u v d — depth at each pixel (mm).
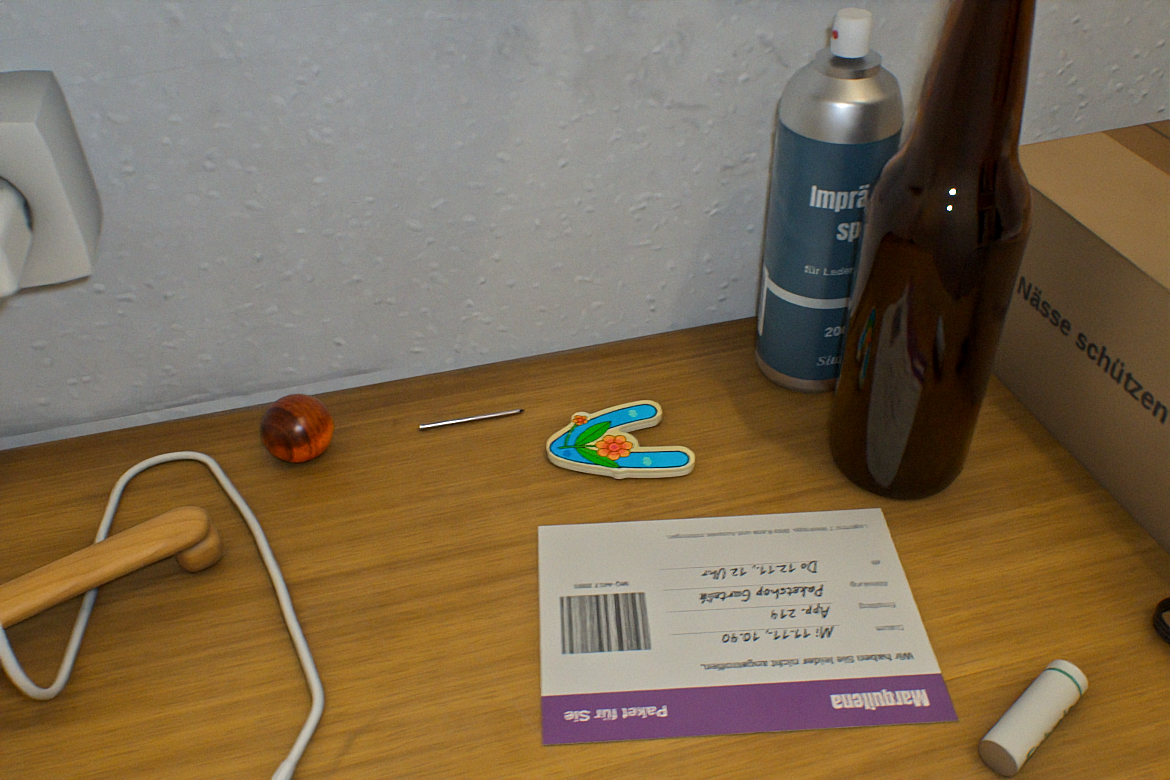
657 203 524
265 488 479
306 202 476
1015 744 356
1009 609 418
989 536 447
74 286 472
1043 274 478
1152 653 400
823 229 462
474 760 372
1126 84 555
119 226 460
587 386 530
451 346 545
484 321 541
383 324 526
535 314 546
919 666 397
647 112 493
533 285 535
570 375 537
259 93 441
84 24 408
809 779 363
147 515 467
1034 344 494
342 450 497
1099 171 482
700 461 487
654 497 469
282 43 431
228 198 465
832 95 431
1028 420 504
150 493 478
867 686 391
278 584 429
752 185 533
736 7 472
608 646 407
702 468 483
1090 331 455
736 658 402
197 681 399
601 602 424
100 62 417
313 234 486
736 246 553
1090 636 407
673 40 474
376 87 452
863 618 415
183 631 418
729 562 438
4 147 381
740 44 484
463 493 474
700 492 471
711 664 400
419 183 485
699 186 525
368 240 496
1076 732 375
